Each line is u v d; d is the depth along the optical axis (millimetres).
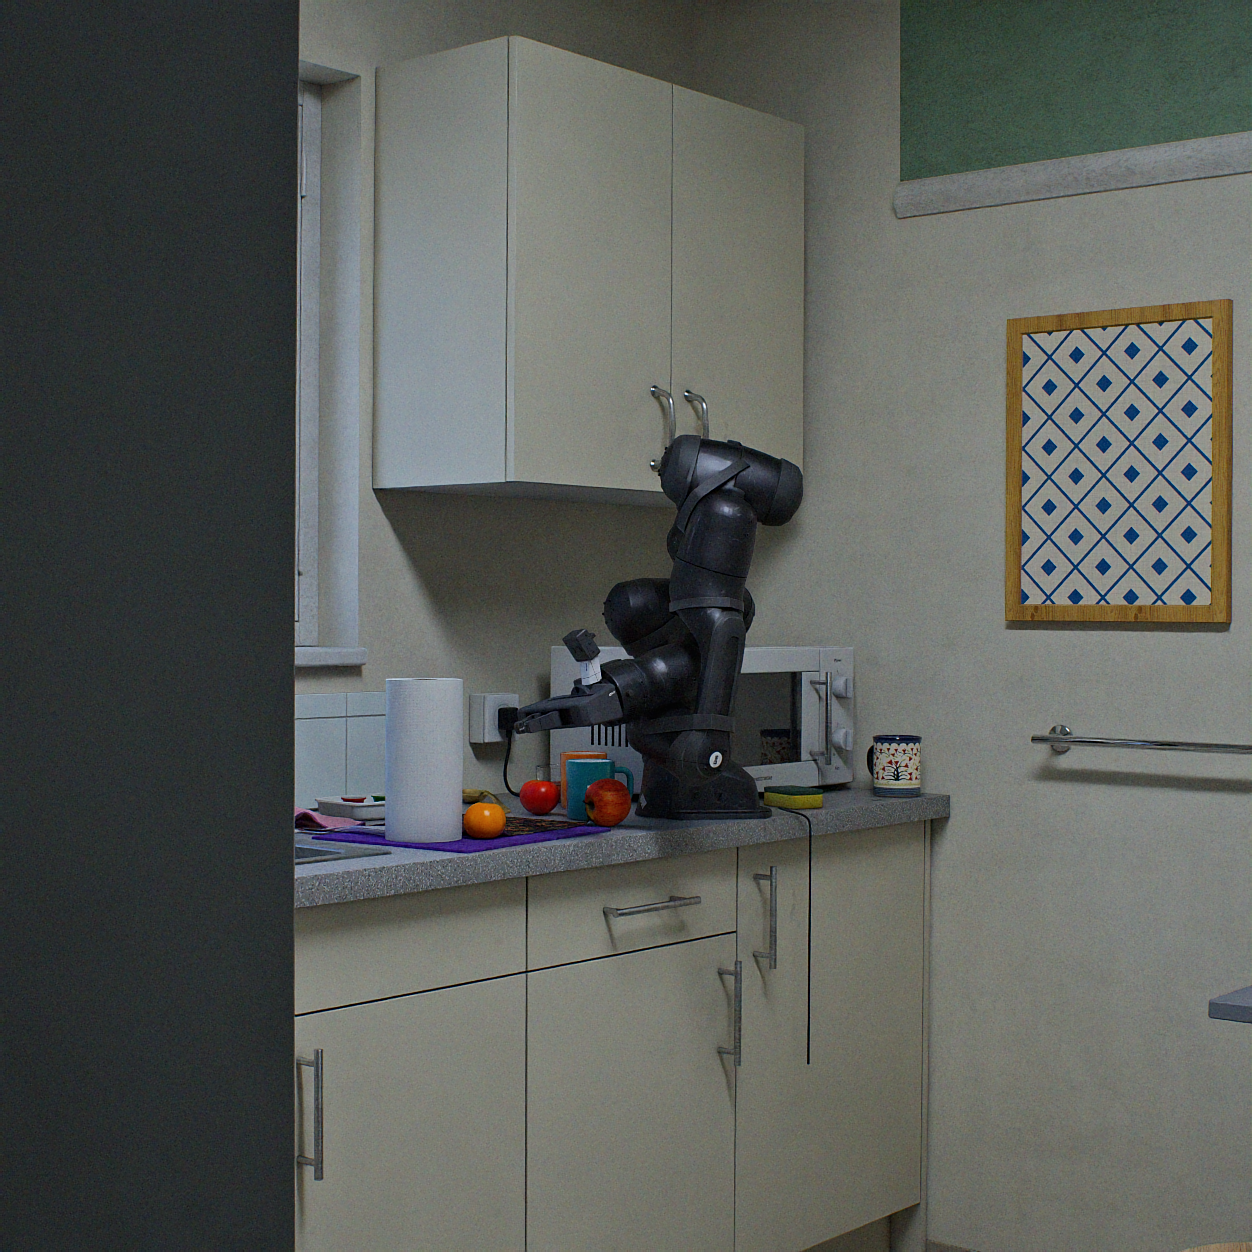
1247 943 3397
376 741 3503
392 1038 2750
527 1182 2958
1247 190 3389
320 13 3392
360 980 2705
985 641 3719
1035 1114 3656
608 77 3447
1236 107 3399
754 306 3767
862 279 3886
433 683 2907
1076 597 3582
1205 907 3446
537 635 3819
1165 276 3486
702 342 3650
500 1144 2913
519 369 3289
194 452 668
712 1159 3292
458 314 3359
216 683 676
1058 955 3626
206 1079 675
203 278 670
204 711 673
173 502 662
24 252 618
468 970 2860
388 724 2932
